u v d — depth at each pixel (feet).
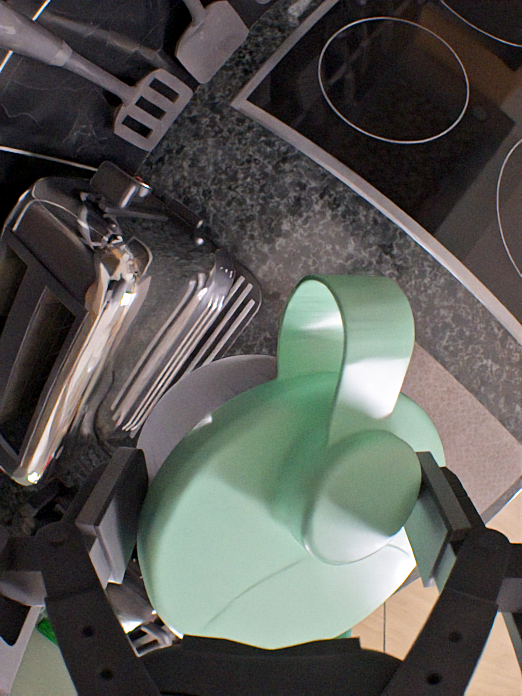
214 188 1.307
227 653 0.167
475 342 1.226
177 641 1.890
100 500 0.284
